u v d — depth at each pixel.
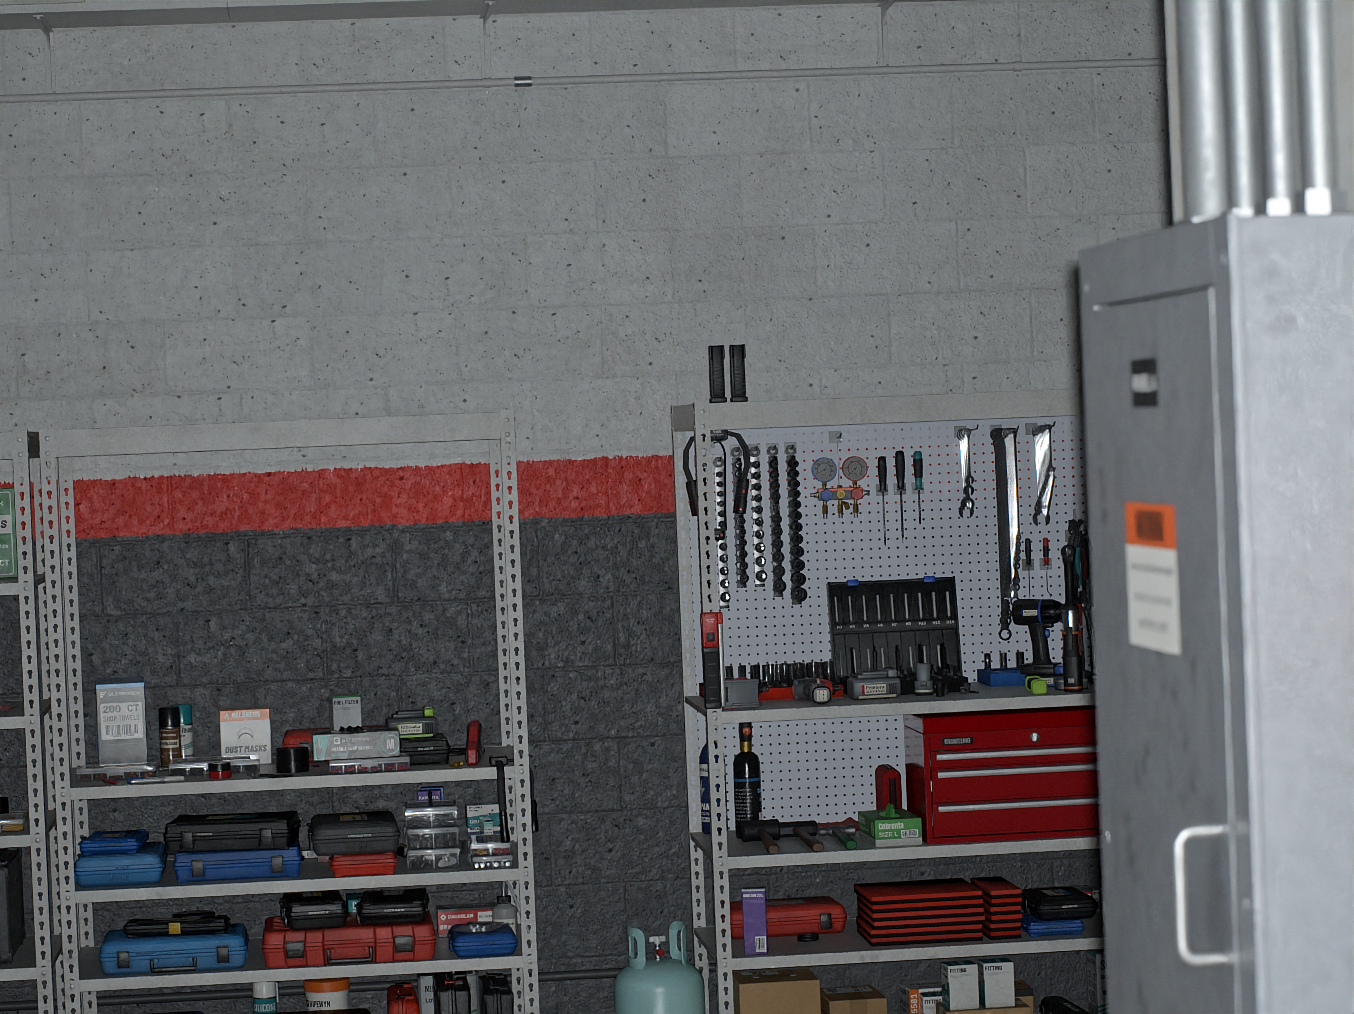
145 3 9.148
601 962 9.724
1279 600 2.600
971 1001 9.239
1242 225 2.593
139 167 9.560
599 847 9.719
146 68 9.558
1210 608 2.684
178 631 9.590
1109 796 3.069
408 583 9.653
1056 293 9.827
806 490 9.694
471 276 9.658
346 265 9.622
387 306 9.635
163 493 9.580
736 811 9.472
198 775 9.106
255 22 9.586
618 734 9.719
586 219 9.688
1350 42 2.765
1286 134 2.789
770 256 9.742
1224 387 2.622
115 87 9.550
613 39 9.688
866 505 9.712
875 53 9.764
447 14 9.545
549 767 9.701
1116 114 9.837
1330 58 2.683
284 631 9.620
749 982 9.126
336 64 9.611
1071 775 9.189
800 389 9.757
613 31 9.687
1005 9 9.800
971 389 9.806
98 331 9.555
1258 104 3.040
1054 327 9.828
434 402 9.653
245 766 9.136
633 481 9.713
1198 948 2.765
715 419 9.051
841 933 9.447
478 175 9.655
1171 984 2.860
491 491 9.601
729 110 9.724
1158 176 9.852
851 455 9.705
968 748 9.171
